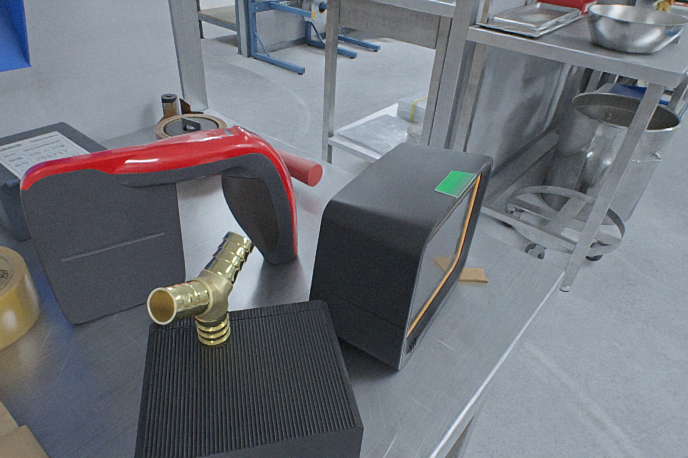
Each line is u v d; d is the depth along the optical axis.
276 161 0.442
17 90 0.617
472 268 0.523
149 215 0.410
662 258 1.902
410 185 0.371
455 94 1.632
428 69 3.760
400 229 0.330
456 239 0.446
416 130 2.030
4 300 0.394
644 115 1.313
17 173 0.495
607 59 1.291
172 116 0.727
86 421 0.359
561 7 1.686
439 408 0.384
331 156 2.258
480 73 1.563
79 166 0.358
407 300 0.346
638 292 1.728
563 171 2.065
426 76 3.615
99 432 0.352
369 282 0.363
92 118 0.706
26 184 0.345
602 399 1.348
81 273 0.406
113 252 0.411
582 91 3.085
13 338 0.412
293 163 0.622
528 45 1.405
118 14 0.673
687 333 1.576
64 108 0.670
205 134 0.406
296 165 0.619
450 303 0.482
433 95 1.730
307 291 0.485
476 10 1.493
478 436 1.233
